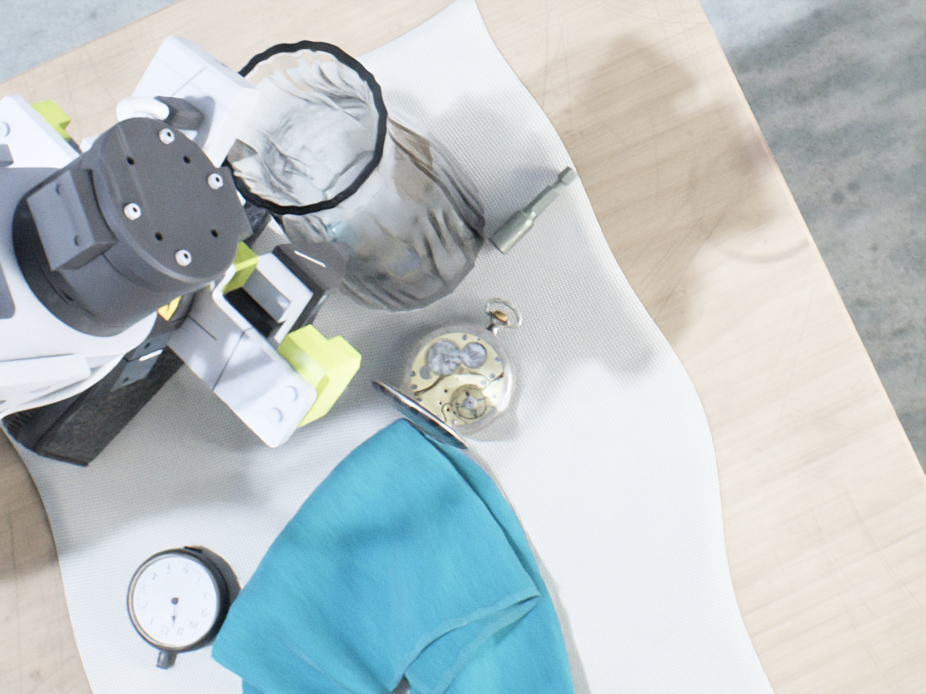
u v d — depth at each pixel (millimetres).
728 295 975
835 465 950
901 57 1866
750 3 1892
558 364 973
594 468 959
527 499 958
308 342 748
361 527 953
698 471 954
